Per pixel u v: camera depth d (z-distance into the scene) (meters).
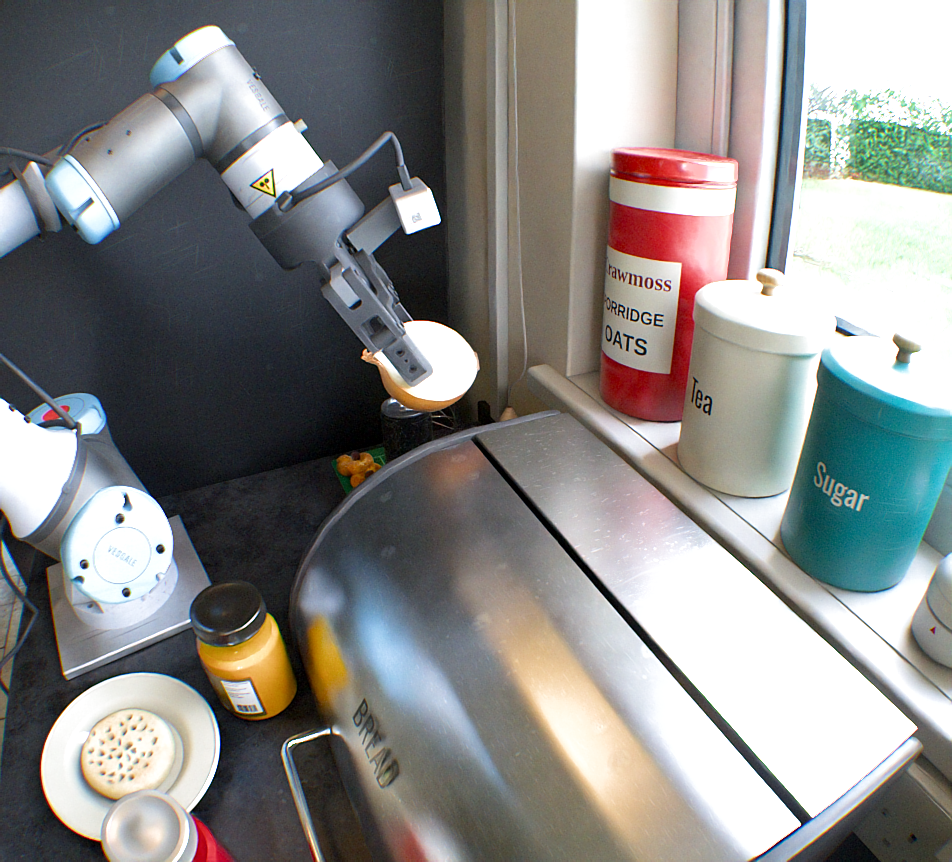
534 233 0.645
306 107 0.629
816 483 0.372
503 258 0.711
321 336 0.775
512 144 0.638
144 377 0.690
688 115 0.541
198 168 0.608
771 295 0.433
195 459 0.770
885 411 0.314
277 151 0.371
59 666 0.482
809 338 0.400
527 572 0.370
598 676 0.303
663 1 0.491
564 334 0.640
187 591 0.574
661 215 0.477
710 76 0.497
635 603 0.339
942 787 0.271
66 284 0.592
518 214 0.603
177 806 0.290
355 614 0.407
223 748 0.436
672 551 0.375
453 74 0.728
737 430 0.446
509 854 0.251
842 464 0.349
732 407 0.440
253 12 0.544
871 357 0.345
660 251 0.492
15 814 0.340
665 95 0.544
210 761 0.406
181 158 0.345
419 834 0.290
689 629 0.320
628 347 0.549
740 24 0.456
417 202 0.395
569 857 0.237
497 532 0.402
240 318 0.715
